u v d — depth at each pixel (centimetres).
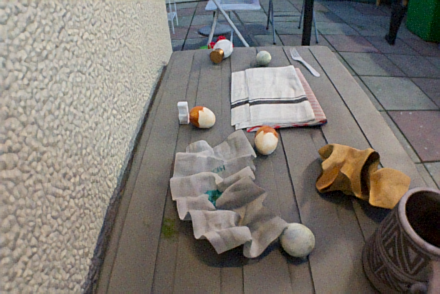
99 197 42.6
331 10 333.9
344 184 39.8
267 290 31.1
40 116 28.4
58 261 29.6
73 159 35.4
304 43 200.9
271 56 82.1
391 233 26.5
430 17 228.4
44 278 26.4
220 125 56.9
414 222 31.5
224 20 306.9
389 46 234.2
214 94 66.5
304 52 84.5
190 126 57.8
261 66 77.7
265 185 44.0
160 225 39.5
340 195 41.5
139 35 65.3
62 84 33.0
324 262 33.1
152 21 77.2
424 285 24.0
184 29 290.0
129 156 57.5
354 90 64.8
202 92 67.6
